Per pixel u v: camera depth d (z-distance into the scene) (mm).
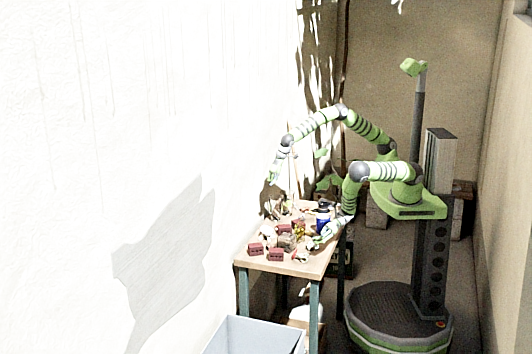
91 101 1534
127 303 1834
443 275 3091
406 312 3231
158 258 2004
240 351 2692
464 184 4759
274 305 3662
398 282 3542
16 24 1257
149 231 1918
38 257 1399
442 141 2851
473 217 4787
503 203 2878
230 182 2639
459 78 4568
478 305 3732
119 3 1621
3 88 1237
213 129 2375
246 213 2917
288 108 3520
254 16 2736
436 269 3077
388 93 4793
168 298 2118
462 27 4445
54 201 1431
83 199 1544
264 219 3248
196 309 2396
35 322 1419
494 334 2830
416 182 2723
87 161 1544
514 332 2238
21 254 1342
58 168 1432
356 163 2481
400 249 4502
